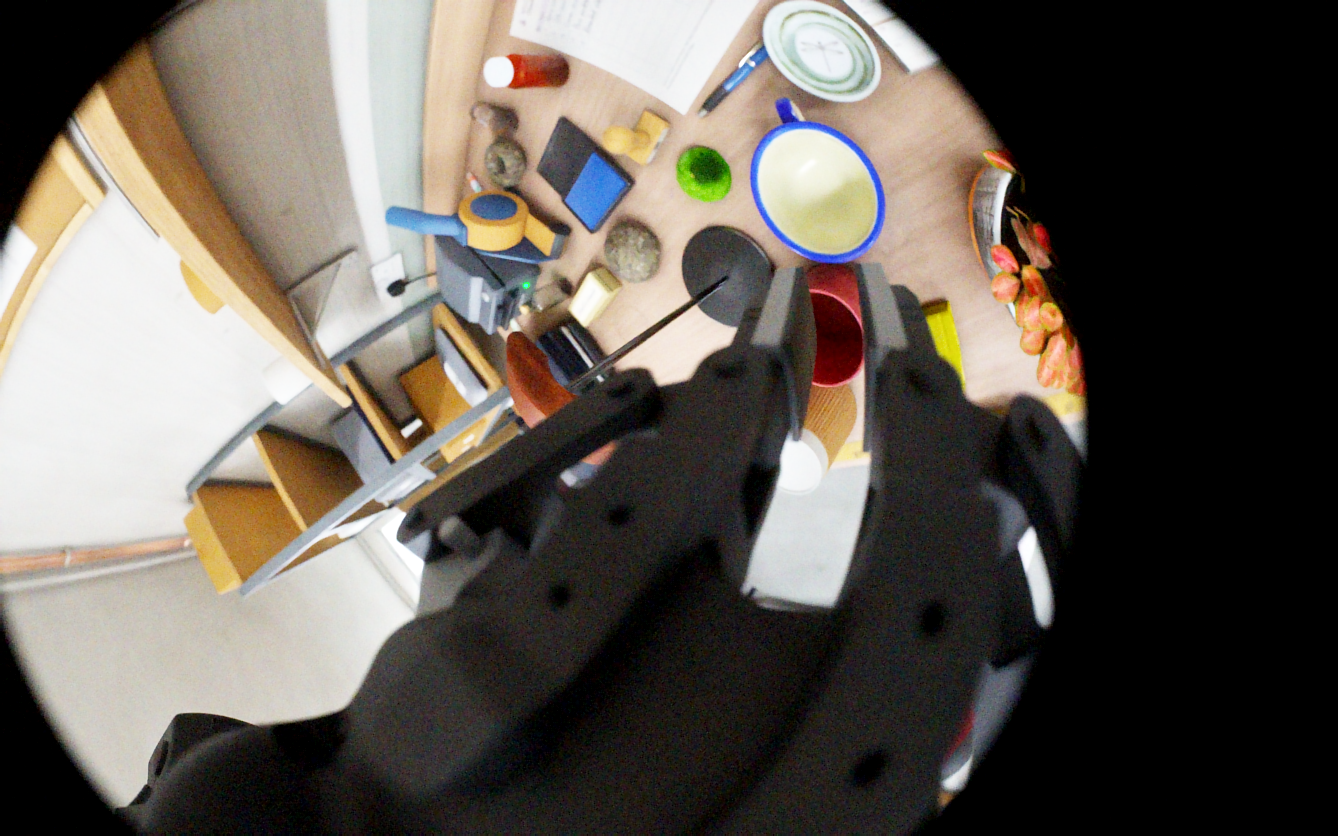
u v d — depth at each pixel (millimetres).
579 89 234
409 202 530
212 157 162
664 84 169
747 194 205
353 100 241
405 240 635
